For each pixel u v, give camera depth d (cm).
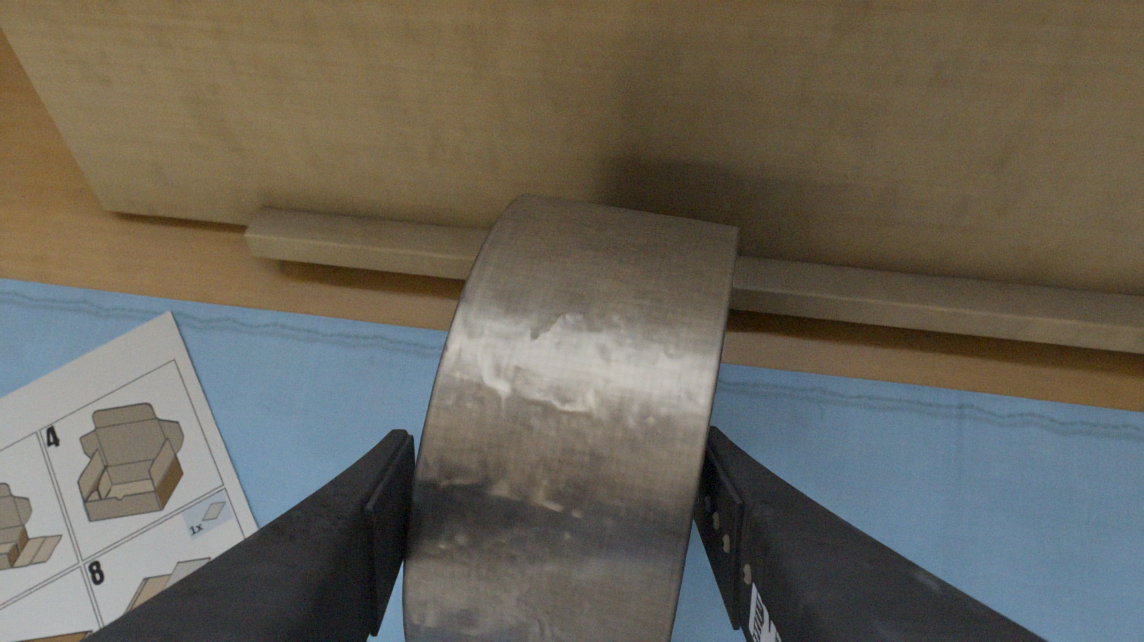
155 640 8.7
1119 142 20.9
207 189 27.4
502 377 14.7
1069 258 23.7
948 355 25.5
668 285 15.6
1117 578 23.2
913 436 24.8
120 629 9.0
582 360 14.7
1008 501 24.0
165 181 27.5
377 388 26.7
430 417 14.7
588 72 21.9
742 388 25.7
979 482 24.3
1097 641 22.8
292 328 27.6
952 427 24.8
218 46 23.3
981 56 19.8
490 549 14.6
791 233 24.7
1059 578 23.3
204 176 27.0
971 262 24.3
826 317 25.0
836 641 9.0
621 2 20.4
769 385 25.6
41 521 26.3
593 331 15.0
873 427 25.0
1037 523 23.8
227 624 9.1
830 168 22.8
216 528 25.7
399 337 27.1
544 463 14.3
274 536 11.4
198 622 9.1
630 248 16.3
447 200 26.0
